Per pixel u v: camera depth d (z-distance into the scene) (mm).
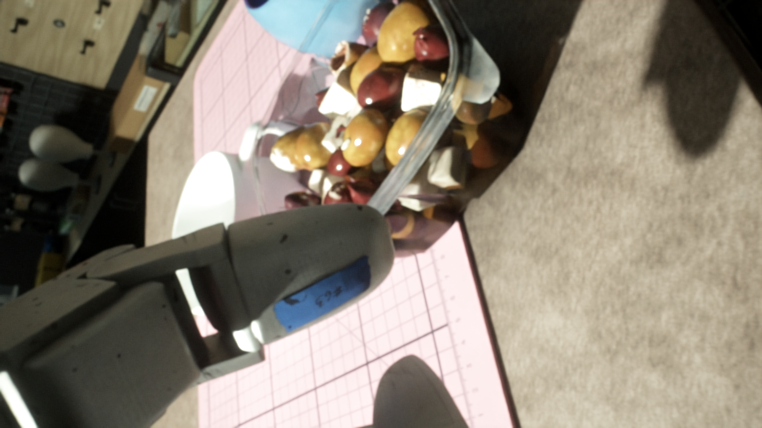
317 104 261
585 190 200
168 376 92
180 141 597
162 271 98
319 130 249
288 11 292
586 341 190
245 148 333
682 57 180
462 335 231
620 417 176
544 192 214
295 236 103
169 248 102
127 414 84
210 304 113
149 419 88
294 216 108
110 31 2494
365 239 108
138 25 2517
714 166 167
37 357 76
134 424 85
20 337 78
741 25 1034
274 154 269
